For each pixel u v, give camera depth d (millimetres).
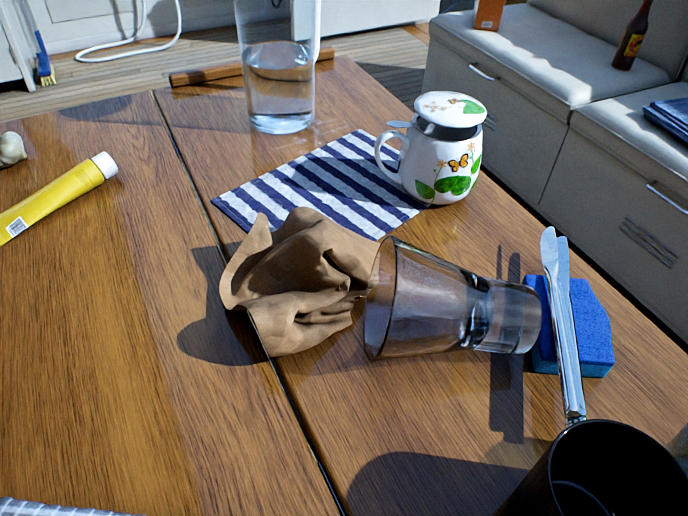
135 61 2514
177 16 2540
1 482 353
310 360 436
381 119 741
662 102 1277
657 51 1543
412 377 427
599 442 322
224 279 487
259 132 703
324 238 444
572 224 1538
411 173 567
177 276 503
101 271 506
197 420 394
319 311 460
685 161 1159
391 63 2582
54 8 2430
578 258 540
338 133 708
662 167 1190
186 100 765
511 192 1812
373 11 2762
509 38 1669
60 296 481
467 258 534
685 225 1197
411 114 755
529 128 1582
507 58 1568
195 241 540
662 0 1458
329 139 696
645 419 404
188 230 552
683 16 1420
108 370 424
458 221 578
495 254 540
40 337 446
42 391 408
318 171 635
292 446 380
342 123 728
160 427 389
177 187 607
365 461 373
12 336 446
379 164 567
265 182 616
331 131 711
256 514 344
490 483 364
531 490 301
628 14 1583
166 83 2343
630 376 434
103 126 707
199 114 735
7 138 612
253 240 484
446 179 551
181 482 359
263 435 386
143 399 405
